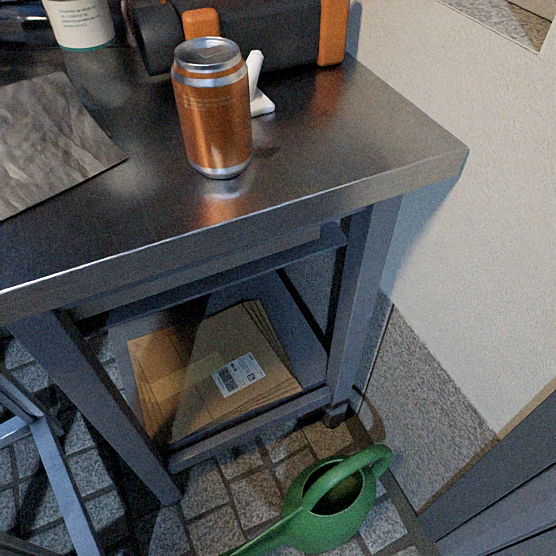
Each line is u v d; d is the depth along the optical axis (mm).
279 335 1066
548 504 576
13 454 1100
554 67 374
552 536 615
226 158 419
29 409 973
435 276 631
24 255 380
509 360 549
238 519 1009
